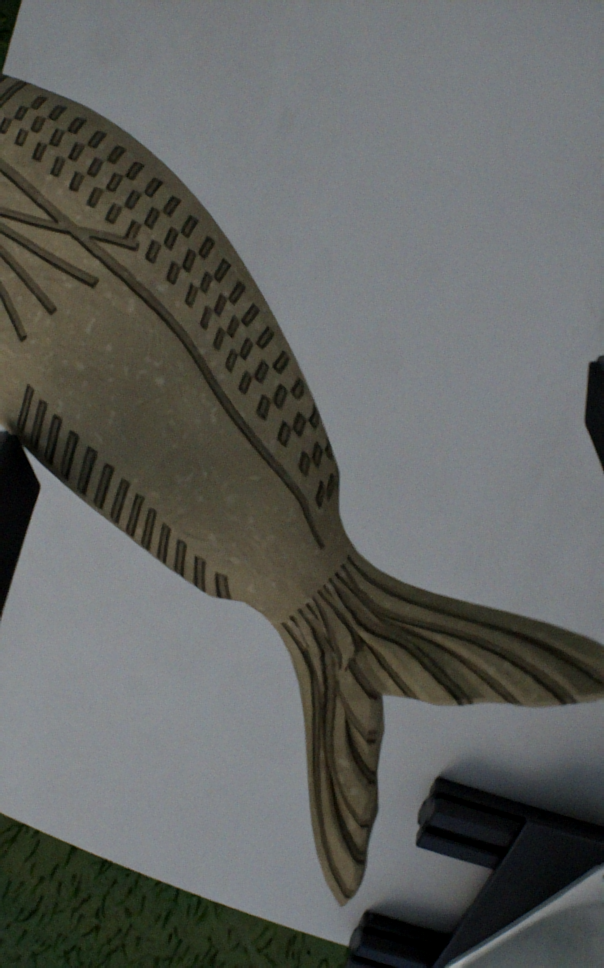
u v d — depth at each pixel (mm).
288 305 359
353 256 347
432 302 346
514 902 391
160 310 84
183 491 84
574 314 335
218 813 454
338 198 340
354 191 338
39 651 443
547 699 70
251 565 83
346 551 86
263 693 422
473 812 393
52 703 453
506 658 74
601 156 313
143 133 347
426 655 79
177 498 84
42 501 413
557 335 339
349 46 319
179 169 349
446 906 445
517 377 348
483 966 389
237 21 324
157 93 340
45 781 474
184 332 85
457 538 375
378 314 352
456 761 412
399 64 318
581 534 363
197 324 85
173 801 458
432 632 80
